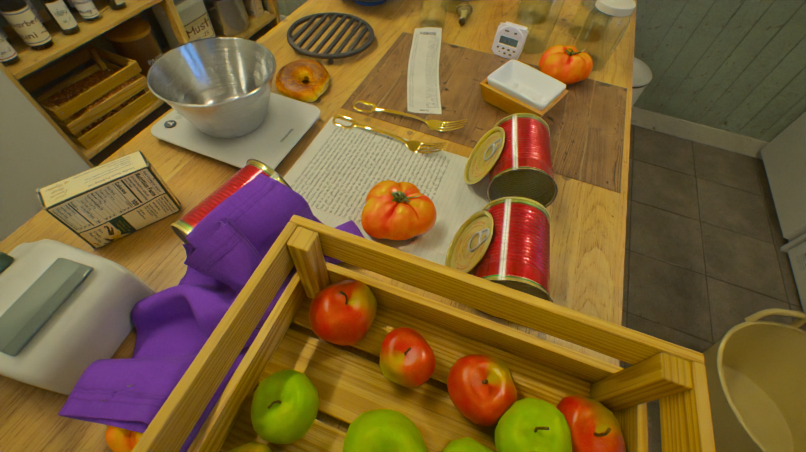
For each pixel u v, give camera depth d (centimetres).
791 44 152.7
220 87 60.0
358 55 74.1
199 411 27.6
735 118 181.4
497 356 39.1
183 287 38.6
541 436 28.9
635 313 136.7
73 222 41.3
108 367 33.0
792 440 113.4
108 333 36.9
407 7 87.2
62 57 163.0
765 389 121.3
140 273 44.1
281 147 55.2
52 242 36.8
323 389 36.5
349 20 82.3
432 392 36.8
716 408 99.7
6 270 35.5
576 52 68.3
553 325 31.3
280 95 62.5
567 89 70.2
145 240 46.8
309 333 40.8
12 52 124.6
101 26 143.7
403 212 44.3
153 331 39.8
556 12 89.1
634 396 31.3
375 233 45.6
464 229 47.1
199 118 49.8
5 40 122.5
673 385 27.4
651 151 190.0
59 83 161.6
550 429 28.9
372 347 39.1
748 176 182.3
